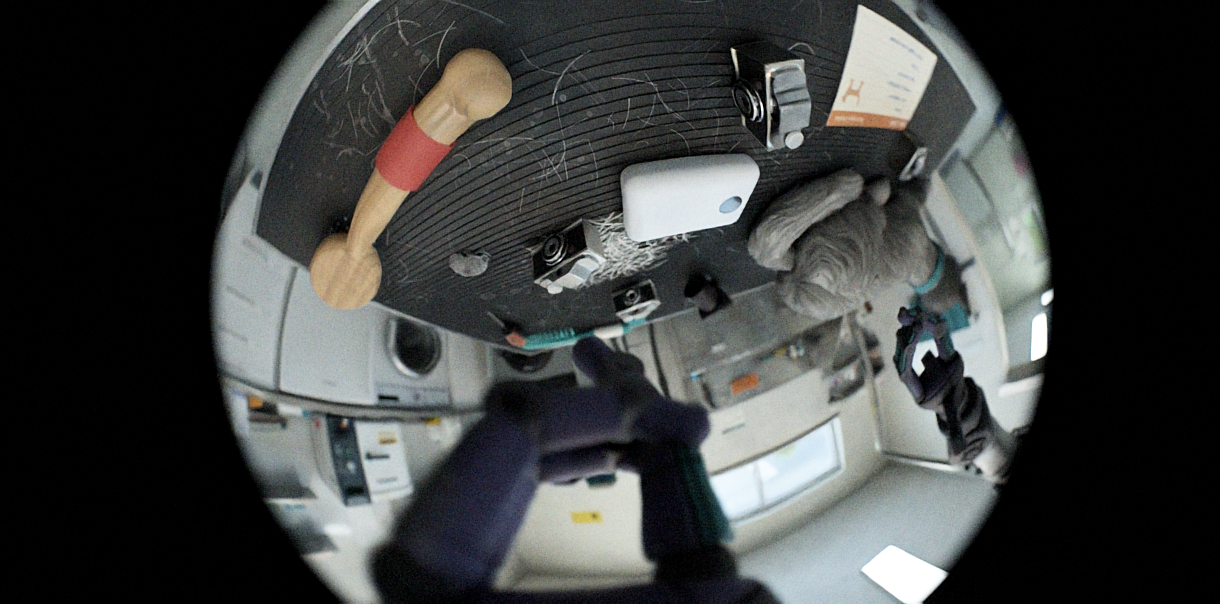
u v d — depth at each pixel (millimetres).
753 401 1736
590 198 153
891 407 1283
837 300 205
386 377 801
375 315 789
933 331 73
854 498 1074
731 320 1355
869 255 162
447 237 138
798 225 183
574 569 1293
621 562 1314
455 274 179
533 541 1441
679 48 70
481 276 195
